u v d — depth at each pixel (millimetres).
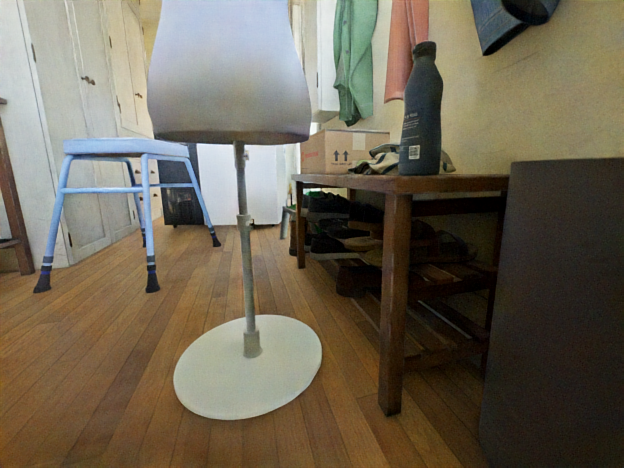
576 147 463
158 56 451
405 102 485
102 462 431
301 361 638
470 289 519
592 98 438
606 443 301
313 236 1138
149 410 524
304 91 536
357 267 790
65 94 1381
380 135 928
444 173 593
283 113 497
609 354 287
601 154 432
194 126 458
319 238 1143
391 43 820
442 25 742
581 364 302
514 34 550
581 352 300
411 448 447
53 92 1292
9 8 1118
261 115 479
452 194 745
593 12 430
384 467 419
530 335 341
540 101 514
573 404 312
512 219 365
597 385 296
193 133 473
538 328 331
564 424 321
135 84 2326
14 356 685
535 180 324
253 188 2163
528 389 348
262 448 450
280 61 489
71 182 1383
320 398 548
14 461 434
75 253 1365
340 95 1271
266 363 633
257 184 2158
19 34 1141
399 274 454
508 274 373
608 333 284
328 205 1026
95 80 1684
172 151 1279
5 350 709
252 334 646
